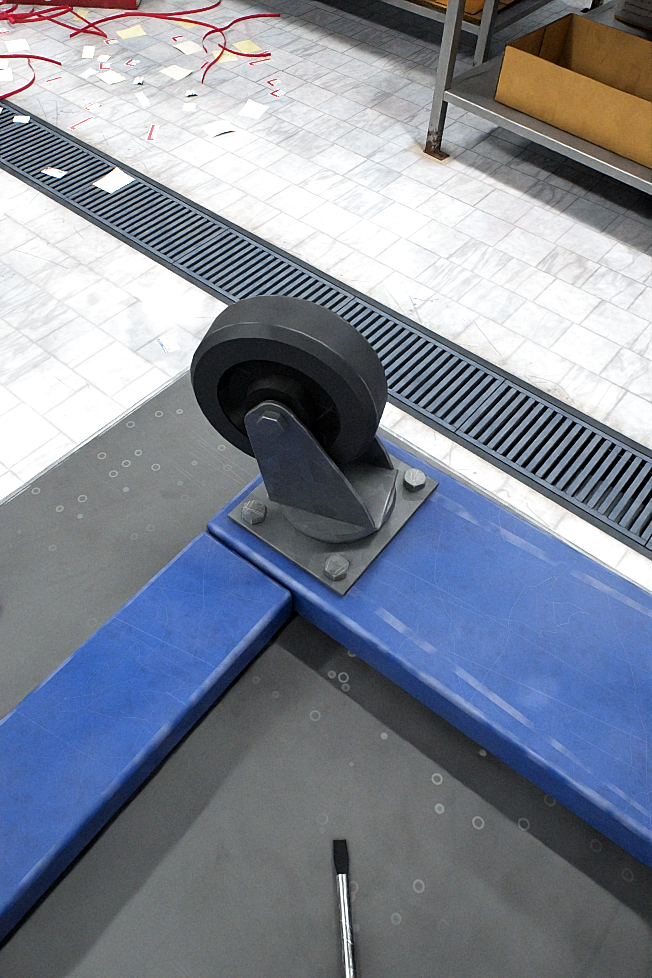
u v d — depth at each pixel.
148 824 0.354
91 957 0.320
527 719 0.352
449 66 2.263
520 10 2.745
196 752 0.376
